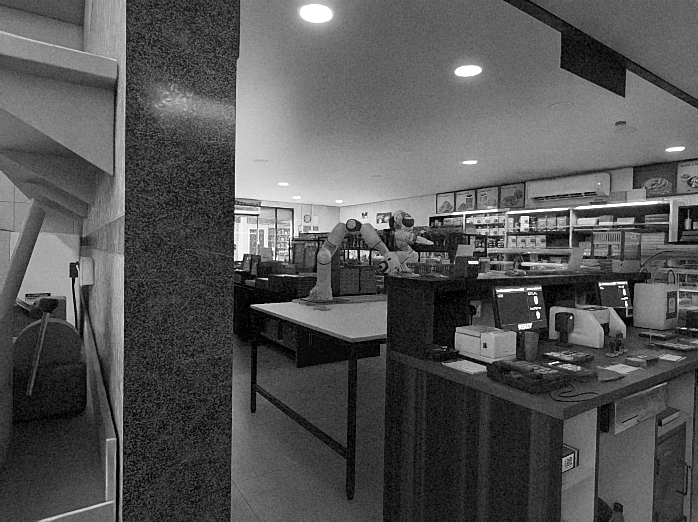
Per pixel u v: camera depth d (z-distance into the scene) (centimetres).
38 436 78.7
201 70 60.7
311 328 229.3
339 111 425.2
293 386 363.7
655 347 195.2
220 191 62.7
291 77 342.5
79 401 89.8
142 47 56.3
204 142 61.2
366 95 379.5
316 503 197.8
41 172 118.7
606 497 174.1
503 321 177.9
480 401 140.1
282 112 431.8
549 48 285.5
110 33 77.7
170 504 60.0
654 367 160.6
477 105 400.0
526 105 397.5
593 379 140.7
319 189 994.7
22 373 84.3
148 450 58.2
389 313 180.4
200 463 62.2
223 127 62.7
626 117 426.9
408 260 367.6
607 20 192.8
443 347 165.4
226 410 64.2
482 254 506.1
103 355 90.8
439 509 155.4
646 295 247.7
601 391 131.5
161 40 57.6
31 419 85.7
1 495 60.2
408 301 170.8
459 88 358.9
